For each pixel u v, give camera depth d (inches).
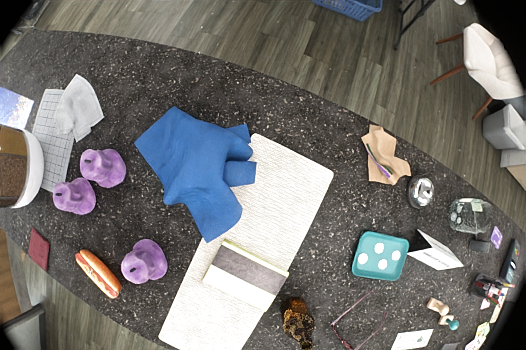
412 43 60.12
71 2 60.68
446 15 60.51
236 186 22.94
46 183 23.02
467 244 22.96
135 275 18.62
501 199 59.20
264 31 60.06
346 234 23.02
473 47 41.02
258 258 22.16
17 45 23.56
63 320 58.56
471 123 59.67
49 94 23.22
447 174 23.11
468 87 59.91
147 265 19.27
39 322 54.79
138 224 23.04
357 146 23.16
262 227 22.87
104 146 23.18
